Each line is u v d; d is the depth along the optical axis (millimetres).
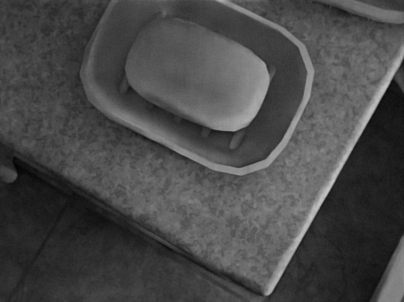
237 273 507
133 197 513
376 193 1367
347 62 525
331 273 1349
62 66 524
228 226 510
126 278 1347
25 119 519
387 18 504
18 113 520
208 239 509
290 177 515
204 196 513
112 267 1349
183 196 513
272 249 508
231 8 505
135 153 517
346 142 518
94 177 514
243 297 1343
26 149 517
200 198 513
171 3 521
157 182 514
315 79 523
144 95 497
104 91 511
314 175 515
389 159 1375
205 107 489
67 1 530
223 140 513
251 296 1343
